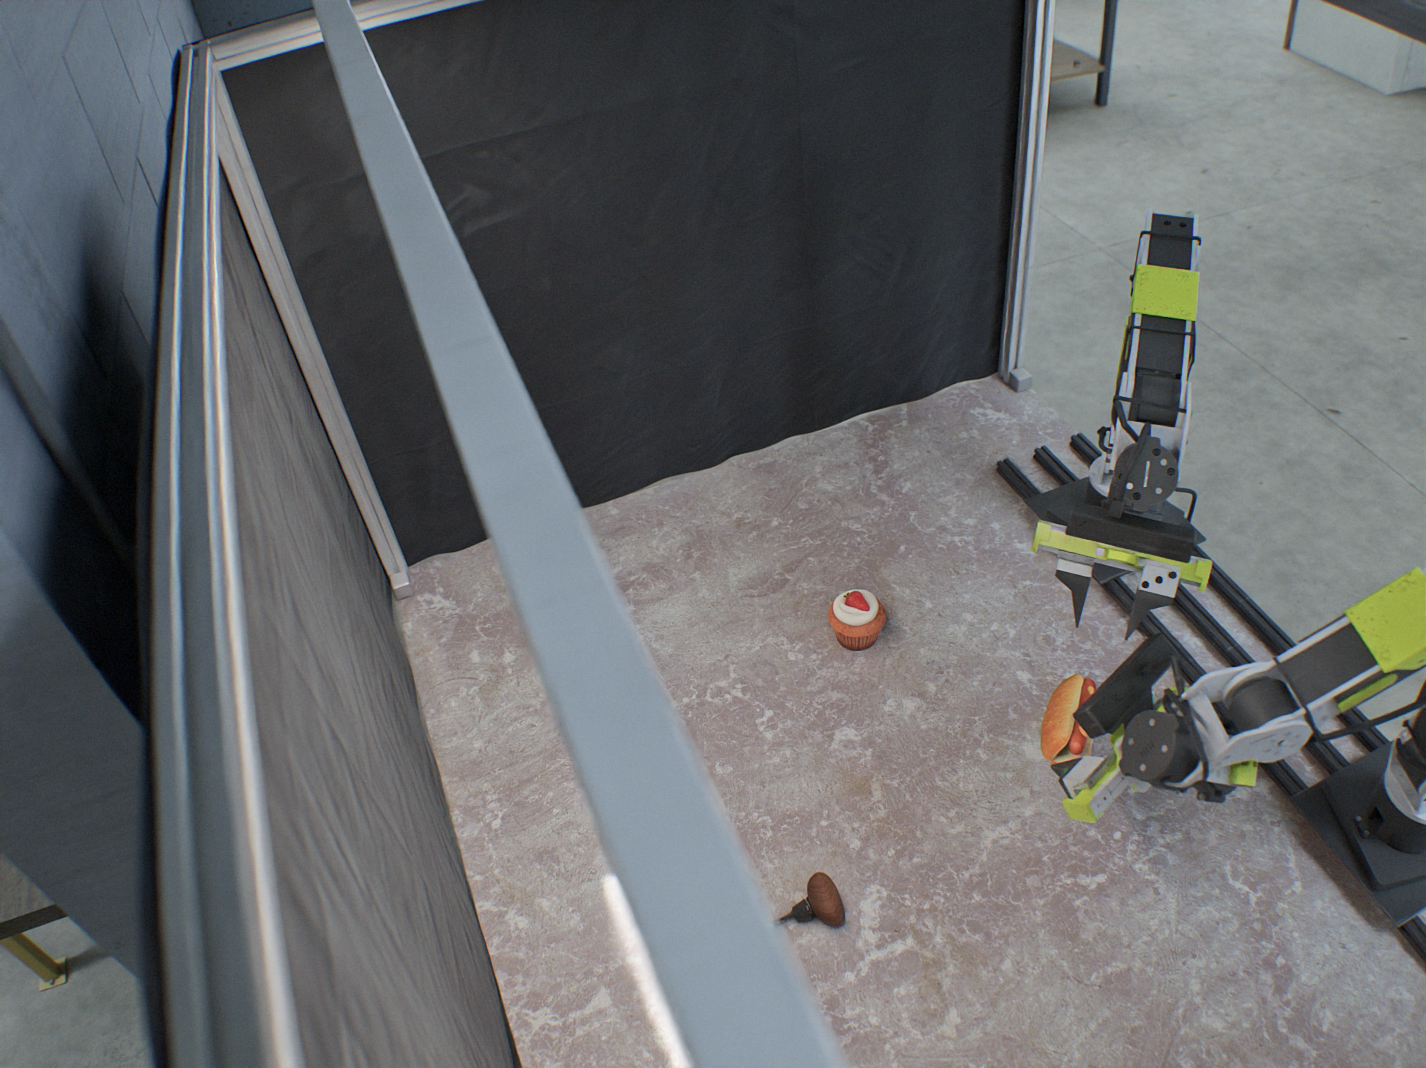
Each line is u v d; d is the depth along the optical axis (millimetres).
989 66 1436
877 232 1552
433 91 1190
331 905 574
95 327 896
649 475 1686
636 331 1511
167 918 329
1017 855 1185
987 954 1106
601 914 1184
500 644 1489
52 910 1069
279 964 340
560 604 392
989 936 1120
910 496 1624
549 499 434
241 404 844
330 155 1190
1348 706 854
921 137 1468
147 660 417
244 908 330
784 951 290
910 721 1332
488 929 1182
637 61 1257
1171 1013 1033
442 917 960
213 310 650
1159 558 1102
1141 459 1025
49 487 671
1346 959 1044
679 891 306
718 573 1547
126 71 1394
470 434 470
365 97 799
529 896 1208
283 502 900
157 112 1571
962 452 1685
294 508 948
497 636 1500
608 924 1175
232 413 791
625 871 312
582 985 1125
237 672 429
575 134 1288
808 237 1511
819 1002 1088
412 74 1167
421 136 1217
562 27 1197
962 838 1209
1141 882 1143
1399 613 840
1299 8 4619
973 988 1081
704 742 1340
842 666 1405
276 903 473
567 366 1497
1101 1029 1032
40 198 832
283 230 1226
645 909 303
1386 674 831
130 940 827
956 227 1599
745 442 1717
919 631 1435
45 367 733
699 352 1565
